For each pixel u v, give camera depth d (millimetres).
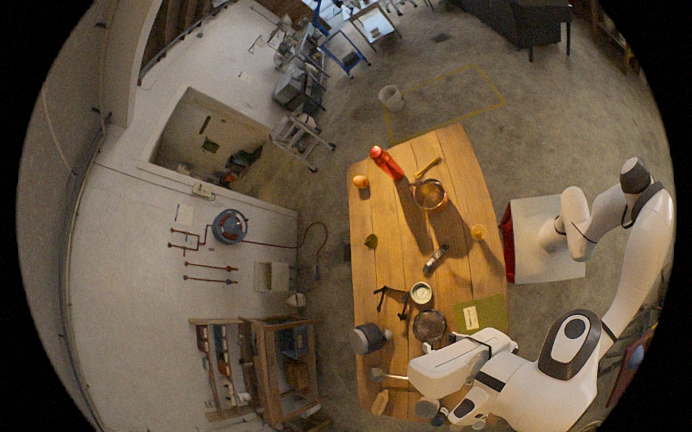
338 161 2611
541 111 1093
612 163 547
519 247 698
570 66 746
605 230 211
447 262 754
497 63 1412
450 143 855
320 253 2411
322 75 3387
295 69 2746
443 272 754
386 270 922
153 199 1325
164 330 1100
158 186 1383
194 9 1297
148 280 1133
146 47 904
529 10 547
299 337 1863
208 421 940
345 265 2133
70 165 419
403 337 776
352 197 1167
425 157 929
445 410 505
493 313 565
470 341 262
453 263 737
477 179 743
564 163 941
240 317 1722
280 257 2461
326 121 3052
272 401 1260
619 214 149
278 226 2558
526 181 1177
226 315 1676
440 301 727
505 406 104
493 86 1444
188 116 3218
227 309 1709
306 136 3314
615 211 163
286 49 2864
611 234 545
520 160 1229
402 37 2468
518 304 1026
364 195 1115
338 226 2332
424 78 2029
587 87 641
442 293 732
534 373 108
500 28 1208
